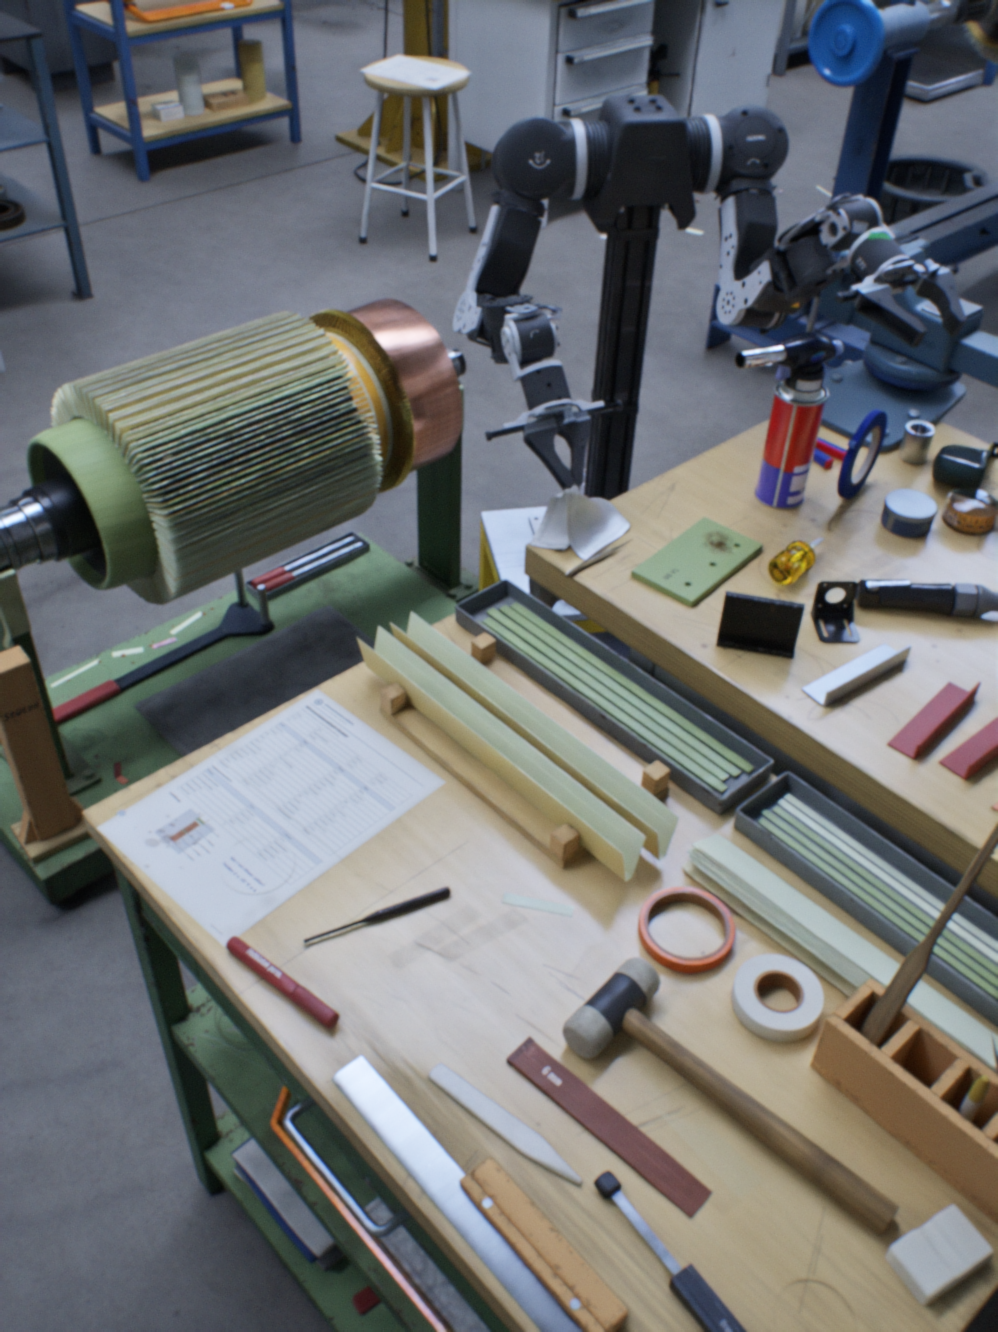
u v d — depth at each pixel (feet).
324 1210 4.440
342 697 4.721
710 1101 3.518
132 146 15.195
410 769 4.448
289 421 6.778
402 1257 4.311
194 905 3.971
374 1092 3.493
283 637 8.441
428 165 13.378
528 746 4.271
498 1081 3.544
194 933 3.892
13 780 7.419
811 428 5.217
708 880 4.094
